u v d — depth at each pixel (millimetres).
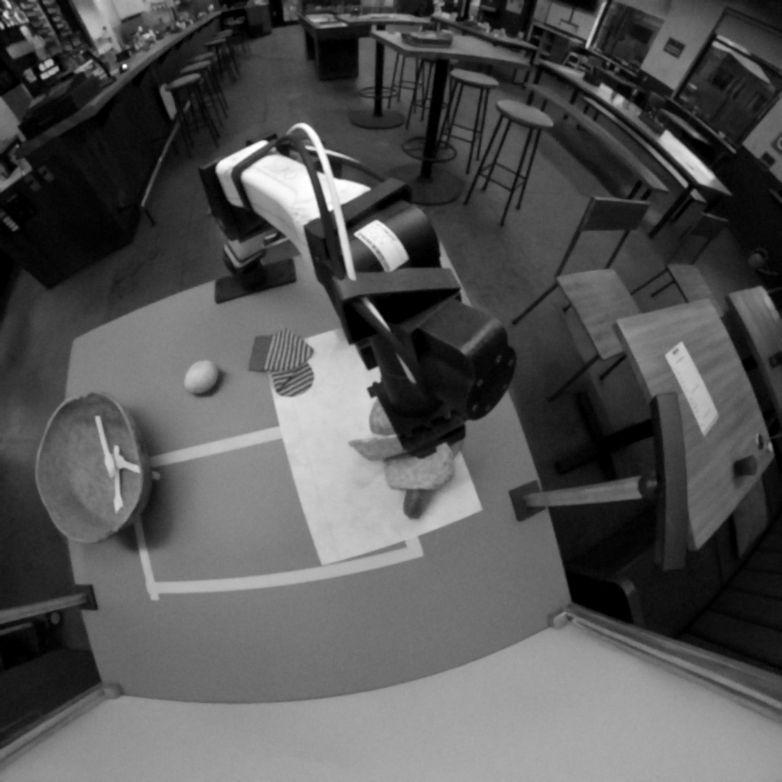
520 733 218
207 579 466
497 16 4204
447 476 494
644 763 108
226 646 421
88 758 148
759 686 93
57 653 678
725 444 639
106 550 452
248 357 619
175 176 2019
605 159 2529
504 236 1827
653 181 1705
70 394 561
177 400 579
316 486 544
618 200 825
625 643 290
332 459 561
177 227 1773
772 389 746
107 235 1552
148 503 502
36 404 1273
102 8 2156
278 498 532
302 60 3341
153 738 228
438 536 525
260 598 465
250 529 509
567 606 477
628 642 279
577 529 1255
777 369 778
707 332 782
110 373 588
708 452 628
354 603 476
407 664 437
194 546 486
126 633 393
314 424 581
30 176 847
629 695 199
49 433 435
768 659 329
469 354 183
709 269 2064
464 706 310
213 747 237
